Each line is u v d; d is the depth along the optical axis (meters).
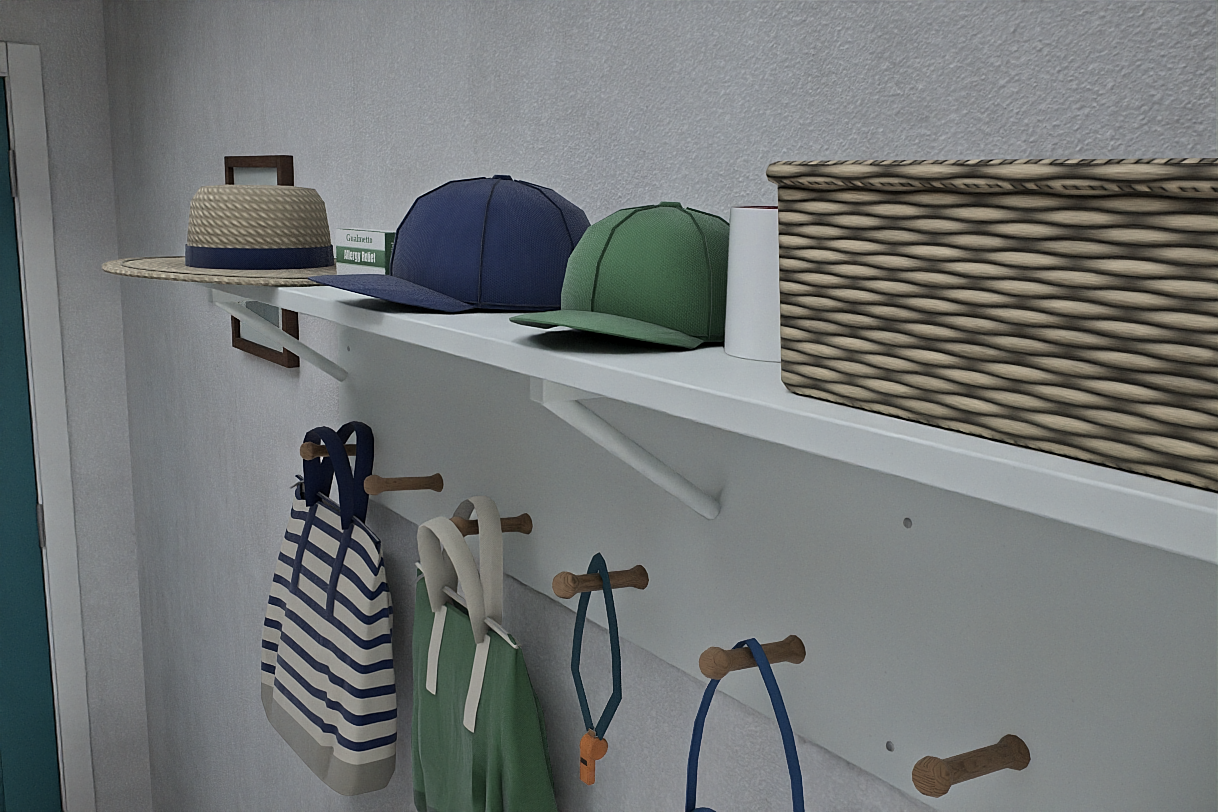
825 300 0.575
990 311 0.493
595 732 1.053
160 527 2.548
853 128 0.825
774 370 0.687
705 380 0.646
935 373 0.523
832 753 0.905
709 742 1.030
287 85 1.688
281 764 2.023
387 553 1.563
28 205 2.479
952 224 0.503
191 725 2.500
